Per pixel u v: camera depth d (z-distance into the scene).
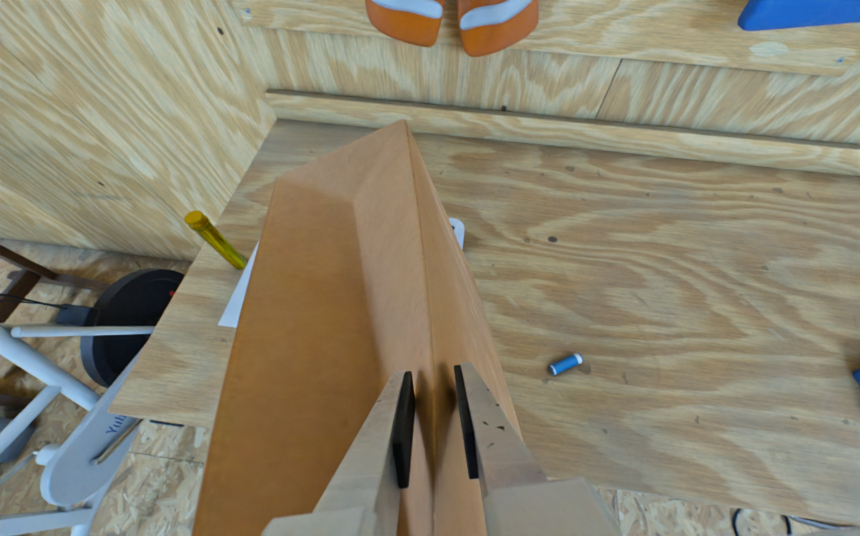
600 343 0.512
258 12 0.582
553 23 0.540
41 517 0.834
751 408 0.469
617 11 0.515
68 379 0.855
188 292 0.544
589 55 0.573
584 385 0.481
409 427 0.080
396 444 0.067
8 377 1.260
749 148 0.671
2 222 1.420
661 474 0.429
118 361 0.992
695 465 0.434
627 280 0.566
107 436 0.904
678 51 0.551
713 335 0.521
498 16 0.485
